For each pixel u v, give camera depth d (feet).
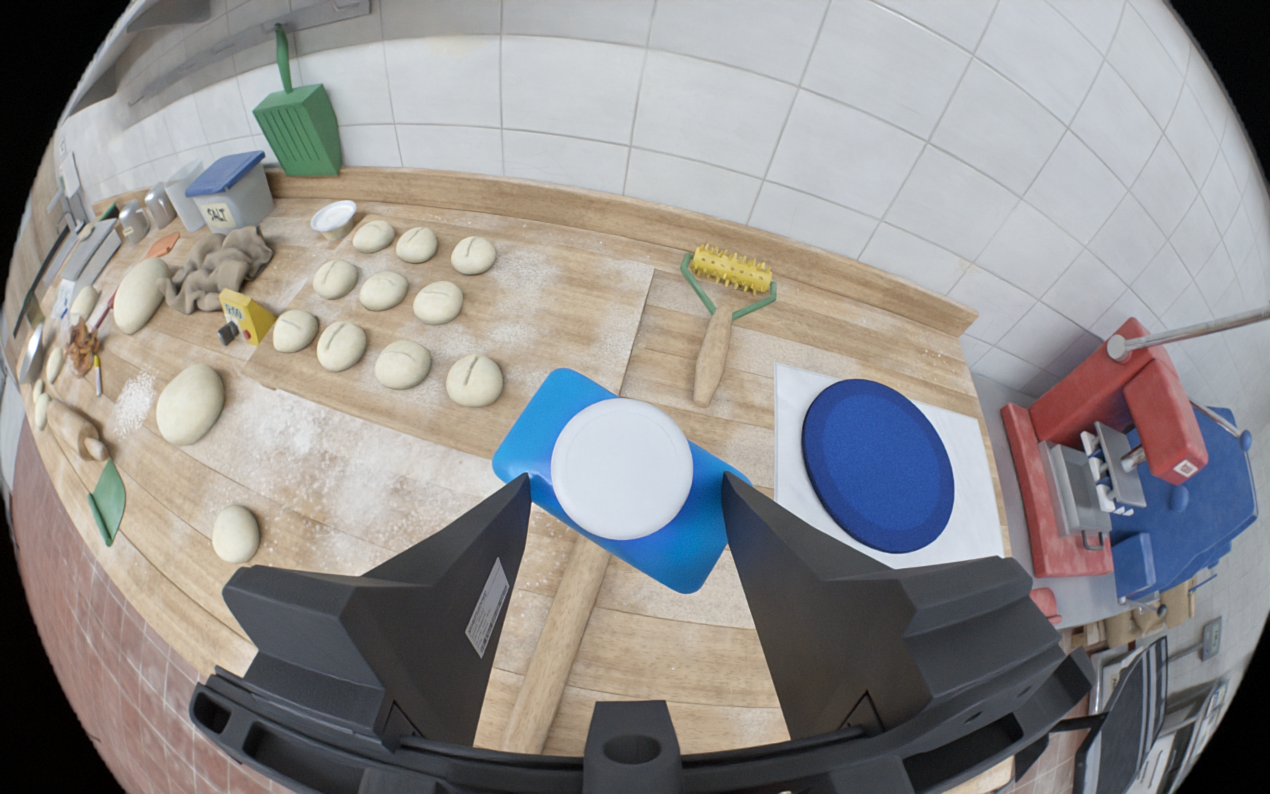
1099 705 3.140
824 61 1.314
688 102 1.590
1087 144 1.101
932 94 1.283
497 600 0.304
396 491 1.301
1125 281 1.566
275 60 1.271
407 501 1.292
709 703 1.118
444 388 1.448
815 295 2.209
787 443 1.666
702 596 1.303
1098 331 1.954
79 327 0.926
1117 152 1.024
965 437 1.868
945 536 1.546
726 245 2.125
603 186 2.016
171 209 1.769
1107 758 1.184
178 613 0.809
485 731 0.966
